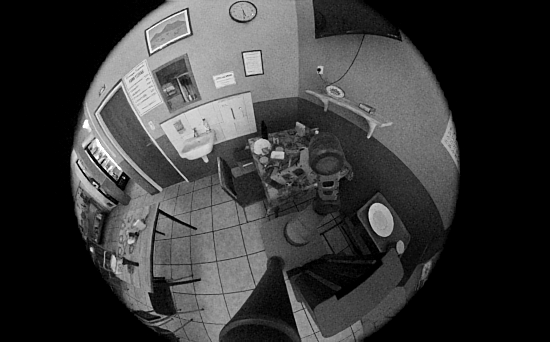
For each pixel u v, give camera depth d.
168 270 0.837
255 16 0.487
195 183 1.848
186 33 0.439
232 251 1.083
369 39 0.224
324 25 0.334
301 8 0.390
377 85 0.398
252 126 1.535
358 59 0.408
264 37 0.717
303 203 1.413
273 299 0.057
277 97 1.322
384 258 0.105
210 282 0.820
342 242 0.986
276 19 0.555
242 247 1.113
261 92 1.218
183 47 0.546
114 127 0.668
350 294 0.087
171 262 0.923
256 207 1.453
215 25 0.488
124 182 1.986
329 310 0.078
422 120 0.200
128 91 0.516
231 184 0.897
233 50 0.761
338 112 0.853
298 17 0.522
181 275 0.827
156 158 1.360
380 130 0.521
